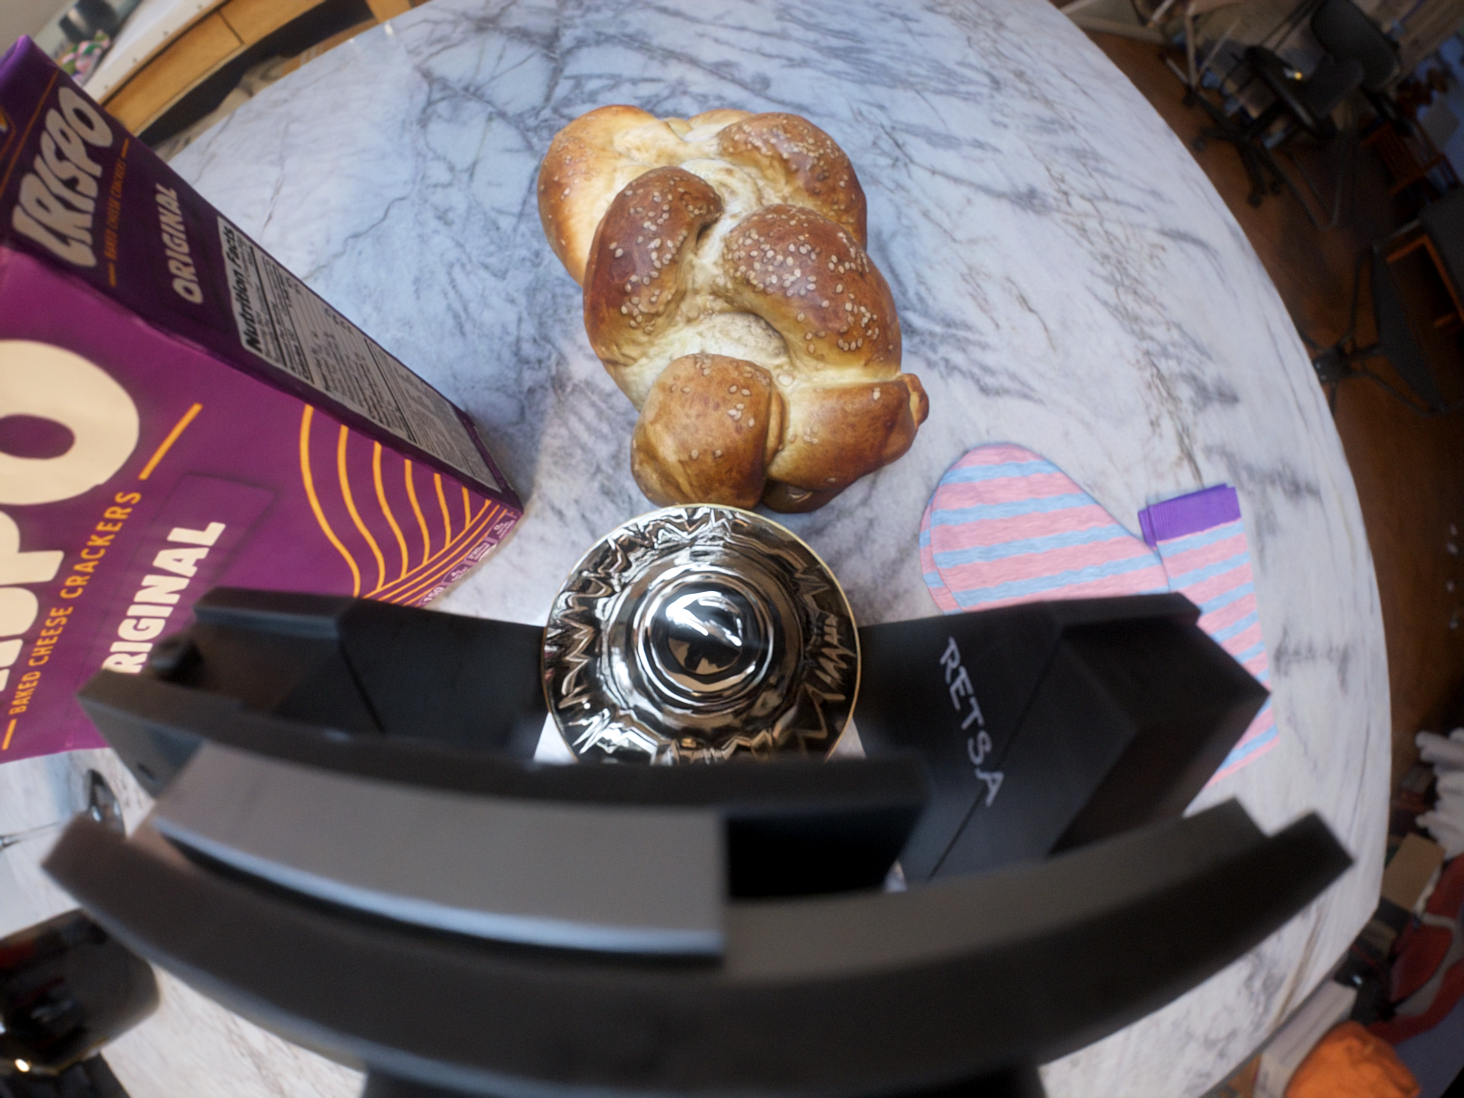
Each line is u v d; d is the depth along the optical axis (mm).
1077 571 208
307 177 242
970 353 226
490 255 230
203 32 298
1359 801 190
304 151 246
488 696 84
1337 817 189
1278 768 197
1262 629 209
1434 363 1128
